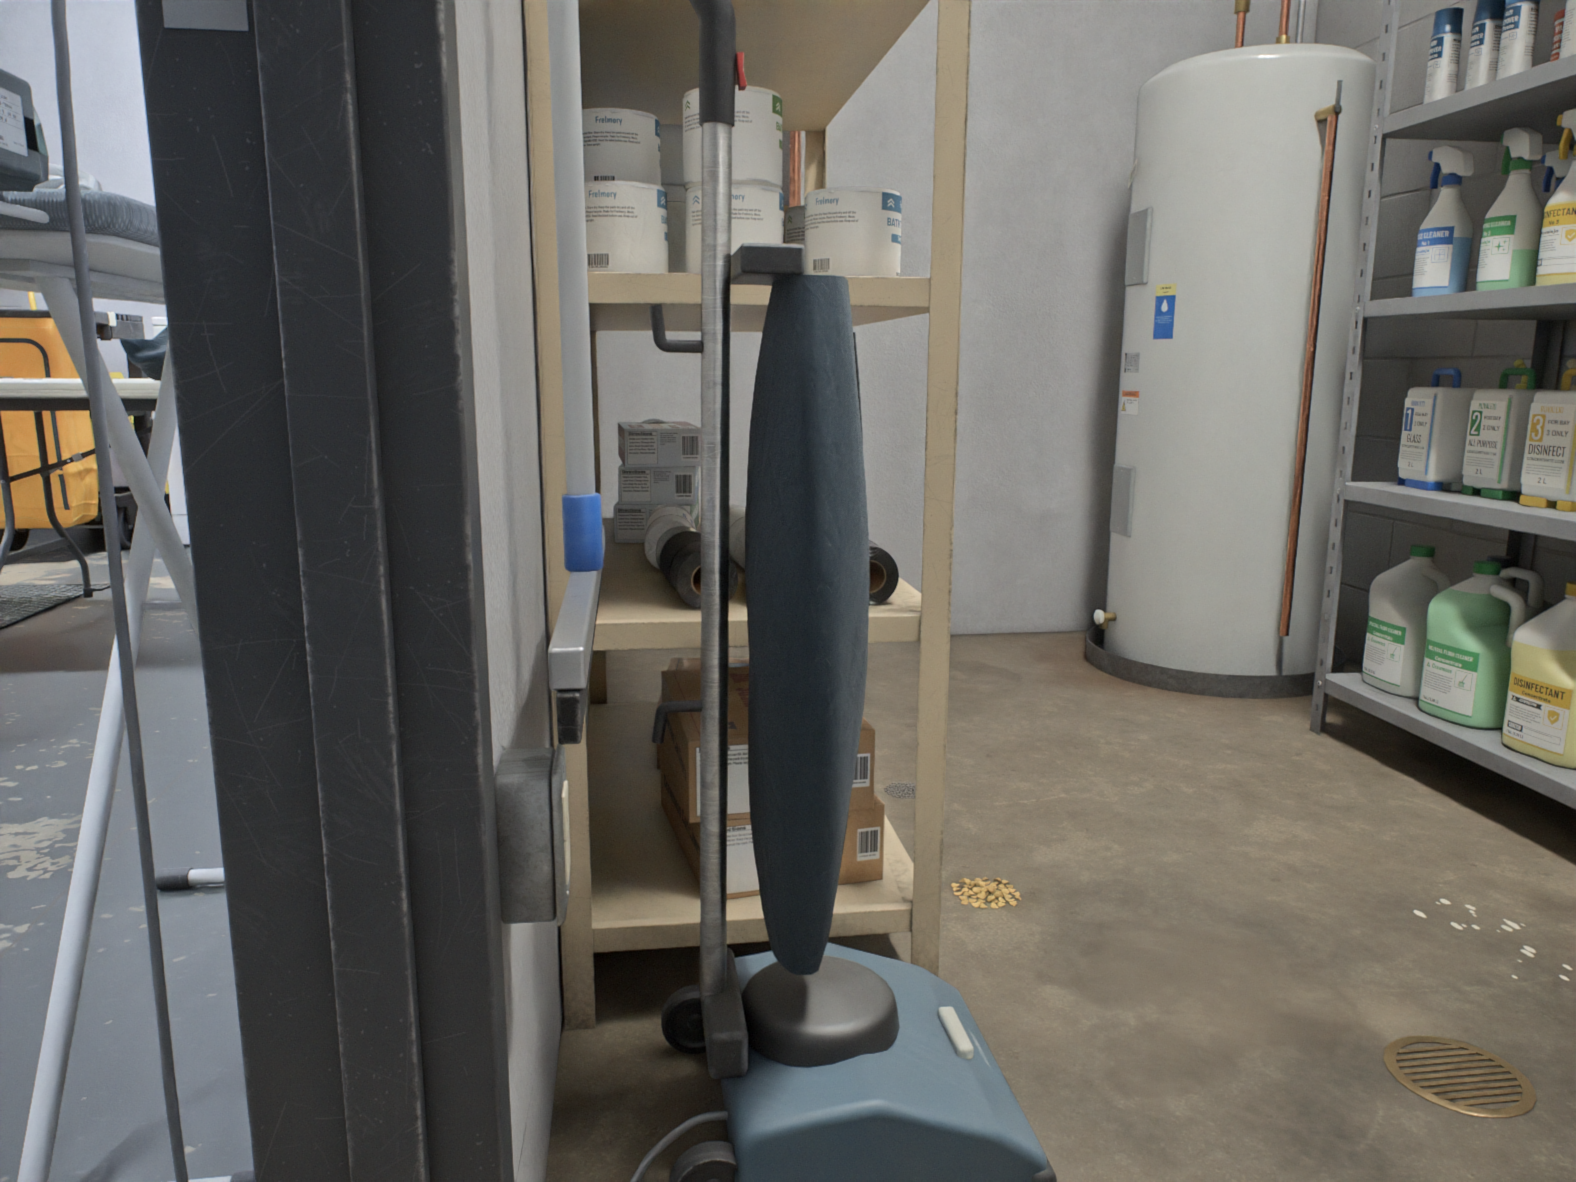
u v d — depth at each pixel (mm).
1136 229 2772
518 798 768
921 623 1303
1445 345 2680
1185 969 1486
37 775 2170
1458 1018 1377
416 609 608
